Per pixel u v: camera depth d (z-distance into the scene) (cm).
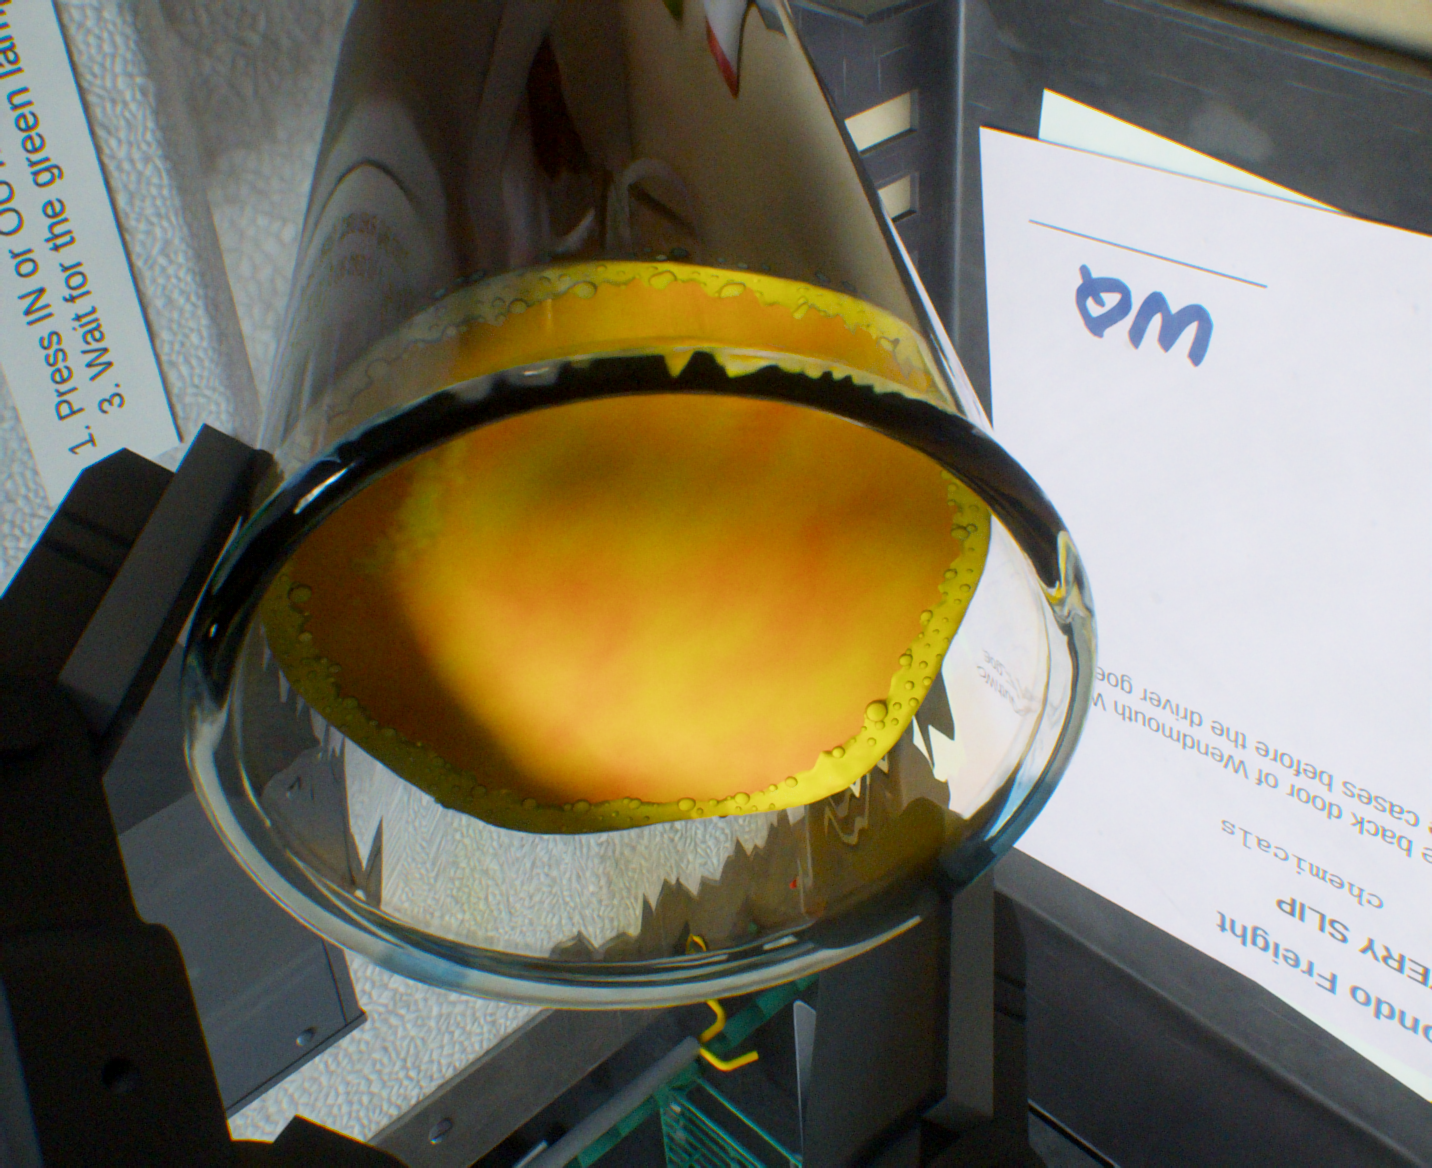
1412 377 43.6
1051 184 49.0
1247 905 56.8
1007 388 53.9
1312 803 52.7
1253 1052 60.3
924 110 49.8
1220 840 56.4
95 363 32.3
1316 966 55.8
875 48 47.5
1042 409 53.2
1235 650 52.1
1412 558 46.1
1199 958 60.1
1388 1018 54.6
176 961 12.6
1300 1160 57.5
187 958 42.1
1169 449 50.3
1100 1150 58.4
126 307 32.3
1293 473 47.6
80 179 30.7
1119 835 59.9
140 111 31.0
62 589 15.4
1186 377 48.7
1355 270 43.4
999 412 54.6
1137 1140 58.5
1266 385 46.9
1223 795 55.3
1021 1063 17.9
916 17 48.0
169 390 33.6
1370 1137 57.8
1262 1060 60.1
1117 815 59.4
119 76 30.4
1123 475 52.1
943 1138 16.7
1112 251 48.5
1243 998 59.4
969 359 54.8
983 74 49.2
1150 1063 60.6
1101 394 51.2
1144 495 51.8
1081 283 49.9
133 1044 12.0
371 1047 62.3
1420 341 43.0
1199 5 43.0
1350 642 48.8
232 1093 45.1
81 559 15.7
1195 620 52.7
